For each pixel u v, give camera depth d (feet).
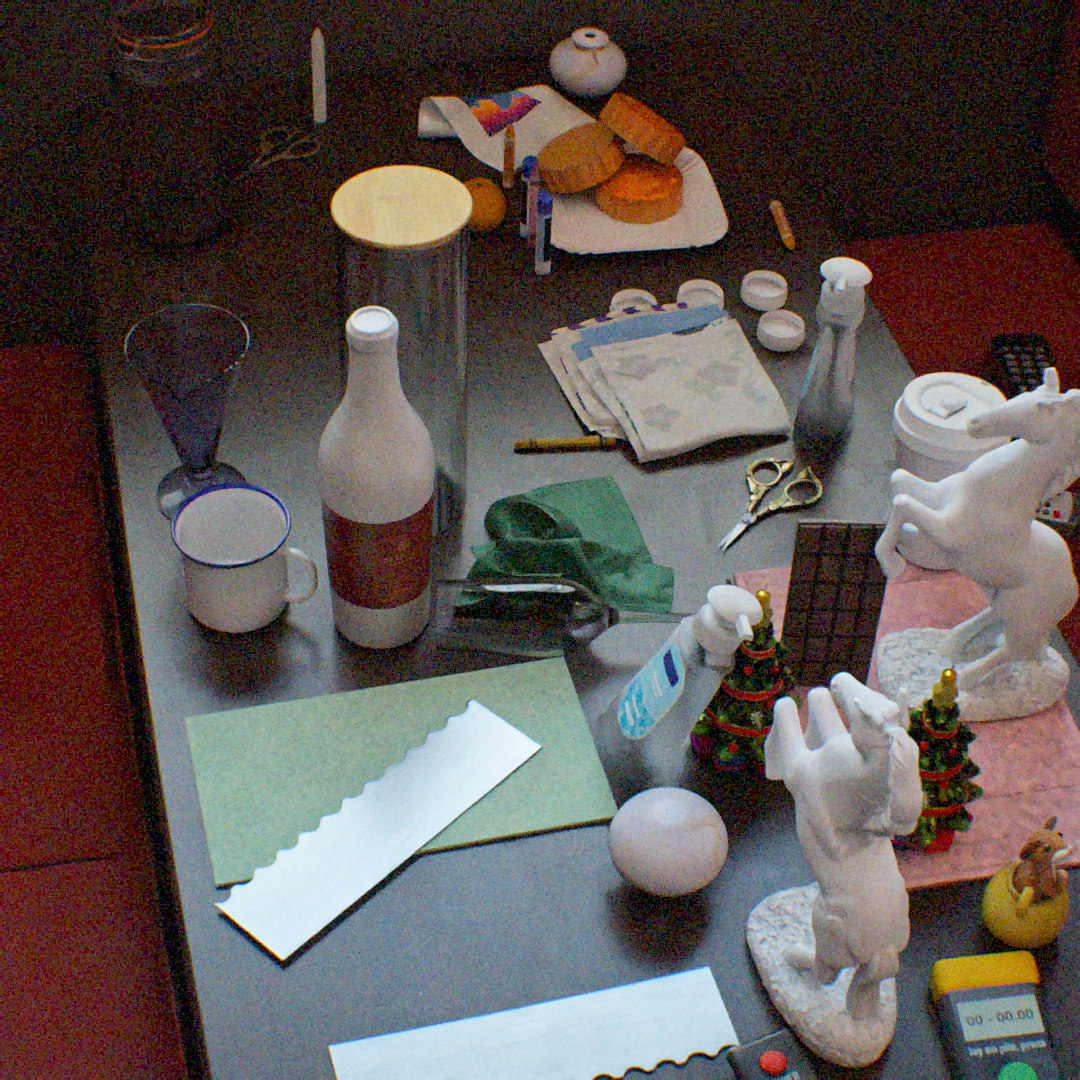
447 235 4.652
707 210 6.352
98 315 5.930
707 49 7.151
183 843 4.550
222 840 4.547
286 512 4.966
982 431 4.382
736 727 4.632
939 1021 4.269
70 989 5.308
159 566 5.185
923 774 4.420
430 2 6.859
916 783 3.657
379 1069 4.134
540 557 5.141
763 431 5.590
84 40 6.611
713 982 4.324
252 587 4.916
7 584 6.398
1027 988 4.239
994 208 8.119
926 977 4.354
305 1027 4.211
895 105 7.643
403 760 4.741
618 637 5.066
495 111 6.687
